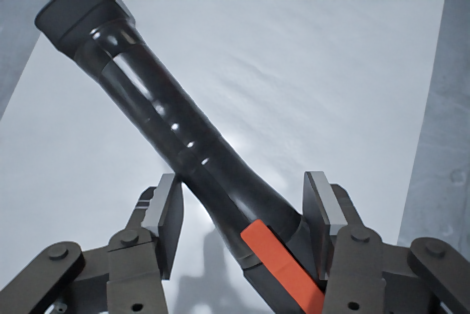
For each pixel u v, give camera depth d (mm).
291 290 124
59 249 98
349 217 118
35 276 91
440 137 258
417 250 95
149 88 127
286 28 277
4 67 281
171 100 129
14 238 252
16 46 284
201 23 280
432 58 268
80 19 121
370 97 263
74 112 269
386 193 250
